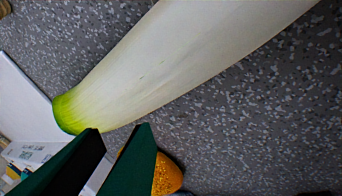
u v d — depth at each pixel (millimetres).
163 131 232
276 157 171
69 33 217
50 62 265
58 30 223
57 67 264
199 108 187
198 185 266
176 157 250
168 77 118
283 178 181
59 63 256
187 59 106
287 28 114
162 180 239
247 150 185
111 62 150
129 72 134
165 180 239
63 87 284
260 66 137
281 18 79
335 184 149
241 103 161
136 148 56
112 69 148
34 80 317
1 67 337
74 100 200
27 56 287
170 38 107
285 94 137
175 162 258
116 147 311
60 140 394
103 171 329
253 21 82
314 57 113
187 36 101
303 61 118
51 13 214
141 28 125
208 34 94
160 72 119
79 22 201
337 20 95
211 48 97
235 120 173
